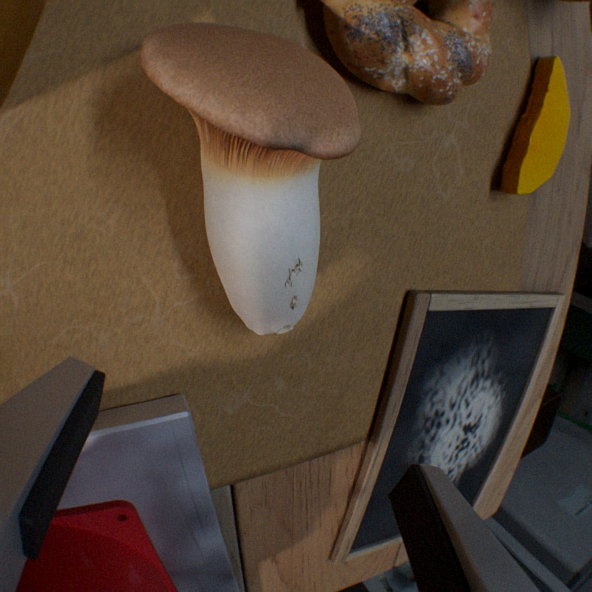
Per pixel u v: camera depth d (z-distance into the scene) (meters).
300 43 0.154
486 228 0.230
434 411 0.260
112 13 0.120
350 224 0.192
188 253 0.167
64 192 0.138
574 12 0.207
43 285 0.146
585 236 1.278
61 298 0.151
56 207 0.139
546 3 0.195
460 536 0.057
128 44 0.128
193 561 0.206
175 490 0.184
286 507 0.243
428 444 0.271
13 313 0.144
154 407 0.175
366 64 0.153
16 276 0.140
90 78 0.127
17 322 0.145
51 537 0.148
